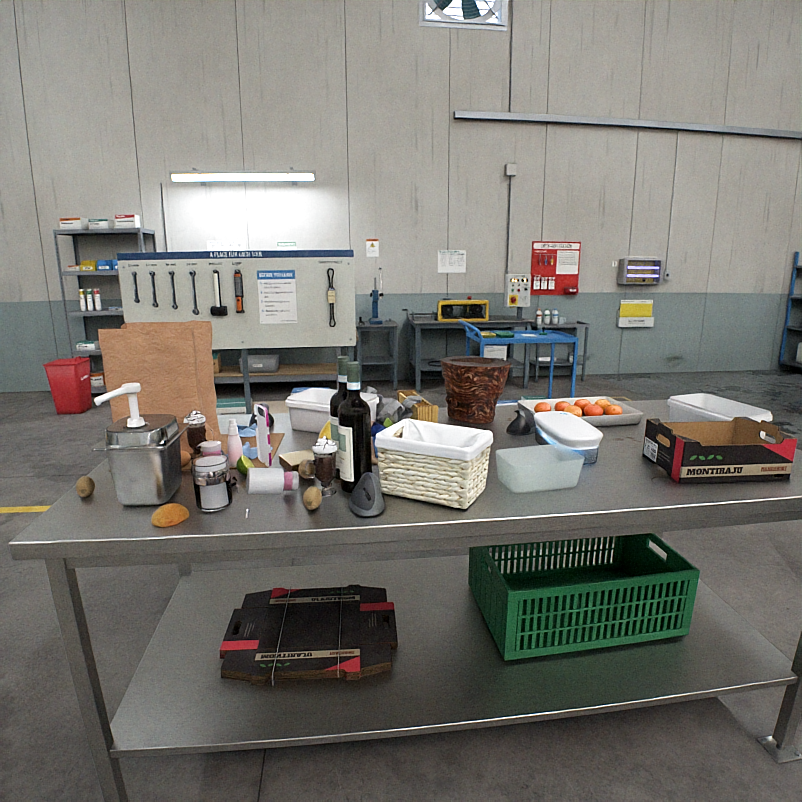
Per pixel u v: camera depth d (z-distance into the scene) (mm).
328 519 1125
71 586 1105
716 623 1670
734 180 6479
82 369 5159
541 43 5829
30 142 5476
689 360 7025
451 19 5664
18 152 5485
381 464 1229
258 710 1356
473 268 6386
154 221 5836
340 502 1206
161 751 1239
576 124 6098
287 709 1361
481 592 1728
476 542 1188
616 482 1304
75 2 5192
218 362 5835
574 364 4297
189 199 5823
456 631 1663
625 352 6887
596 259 6532
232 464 1400
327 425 1510
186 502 1203
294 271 3823
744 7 5961
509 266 6430
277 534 1075
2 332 5927
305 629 1631
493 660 1536
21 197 5601
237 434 1393
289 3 5443
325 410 1646
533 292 6531
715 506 1185
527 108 5993
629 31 5897
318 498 1157
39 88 5355
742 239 6687
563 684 1439
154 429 1136
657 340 6898
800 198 6638
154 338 1410
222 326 3861
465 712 1352
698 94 6163
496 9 5687
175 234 5897
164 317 3796
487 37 5752
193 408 1461
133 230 5409
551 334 4622
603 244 6495
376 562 2058
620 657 1536
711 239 6639
